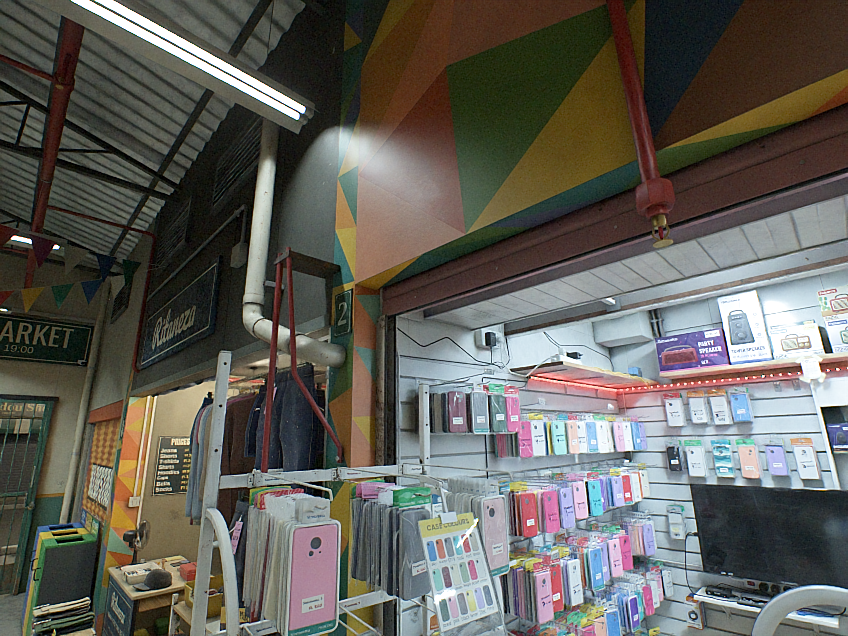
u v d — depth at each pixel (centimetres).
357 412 145.2
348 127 181.4
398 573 87.3
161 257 406.7
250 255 194.1
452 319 183.5
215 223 301.1
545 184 103.0
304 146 211.8
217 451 104.7
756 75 74.2
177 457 428.7
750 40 75.8
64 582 377.0
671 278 139.4
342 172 178.0
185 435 438.1
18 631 413.4
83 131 355.8
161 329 352.0
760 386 247.4
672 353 266.0
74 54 223.5
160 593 311.8
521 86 114.2
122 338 500.9
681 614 254.6
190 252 337.8
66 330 607.1
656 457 280.5
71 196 471.7
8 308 484.9
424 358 174.8
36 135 387.4
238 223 264.2
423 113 144.2
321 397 230.2
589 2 102.9
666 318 291.5
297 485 145.9
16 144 321.3
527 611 165.0
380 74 170.0
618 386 295.5
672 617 258.5
